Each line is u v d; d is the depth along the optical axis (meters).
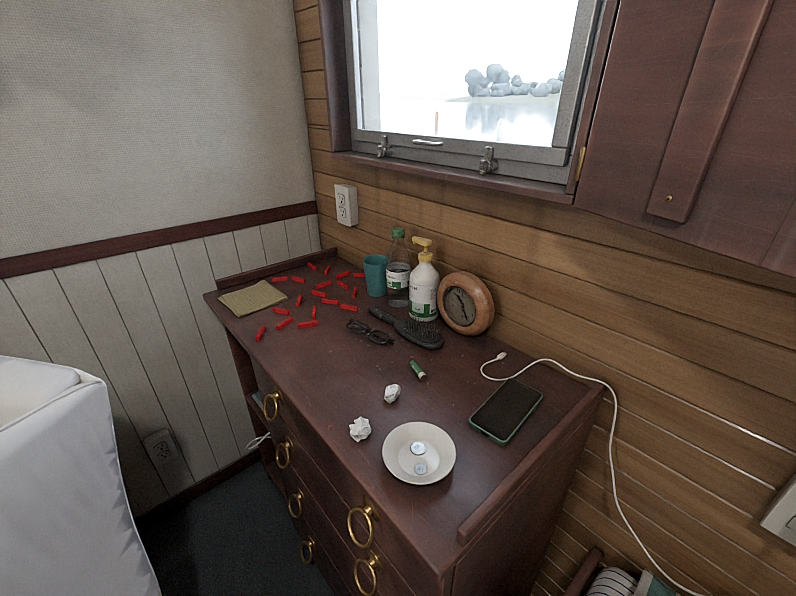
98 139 0.837
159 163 0.929
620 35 0.414
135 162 0.896
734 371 0.508
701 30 0.343
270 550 1.216
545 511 0.714
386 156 0.900
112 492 0.565
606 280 0.600
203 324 1.156
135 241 0.951
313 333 0.845
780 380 0.474
